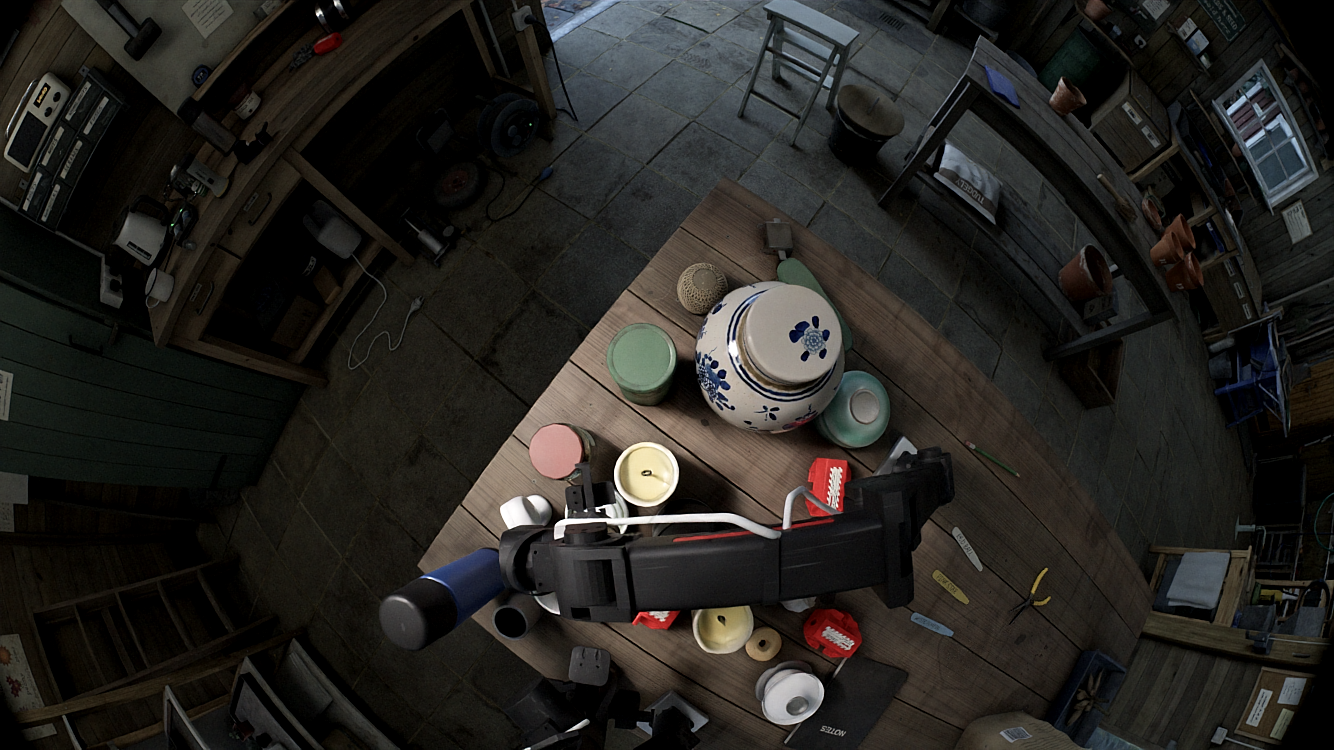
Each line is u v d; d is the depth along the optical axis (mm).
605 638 575
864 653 556
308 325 1341
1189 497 1230
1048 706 483
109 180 391
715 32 1837
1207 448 1281
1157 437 1343
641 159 1646
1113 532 561
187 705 570
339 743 962
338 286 1362
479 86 1686
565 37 1847
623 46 1814
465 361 1489
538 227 1590
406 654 1266
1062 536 573
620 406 644
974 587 568
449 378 1477
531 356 1488
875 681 533
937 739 503
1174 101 832
